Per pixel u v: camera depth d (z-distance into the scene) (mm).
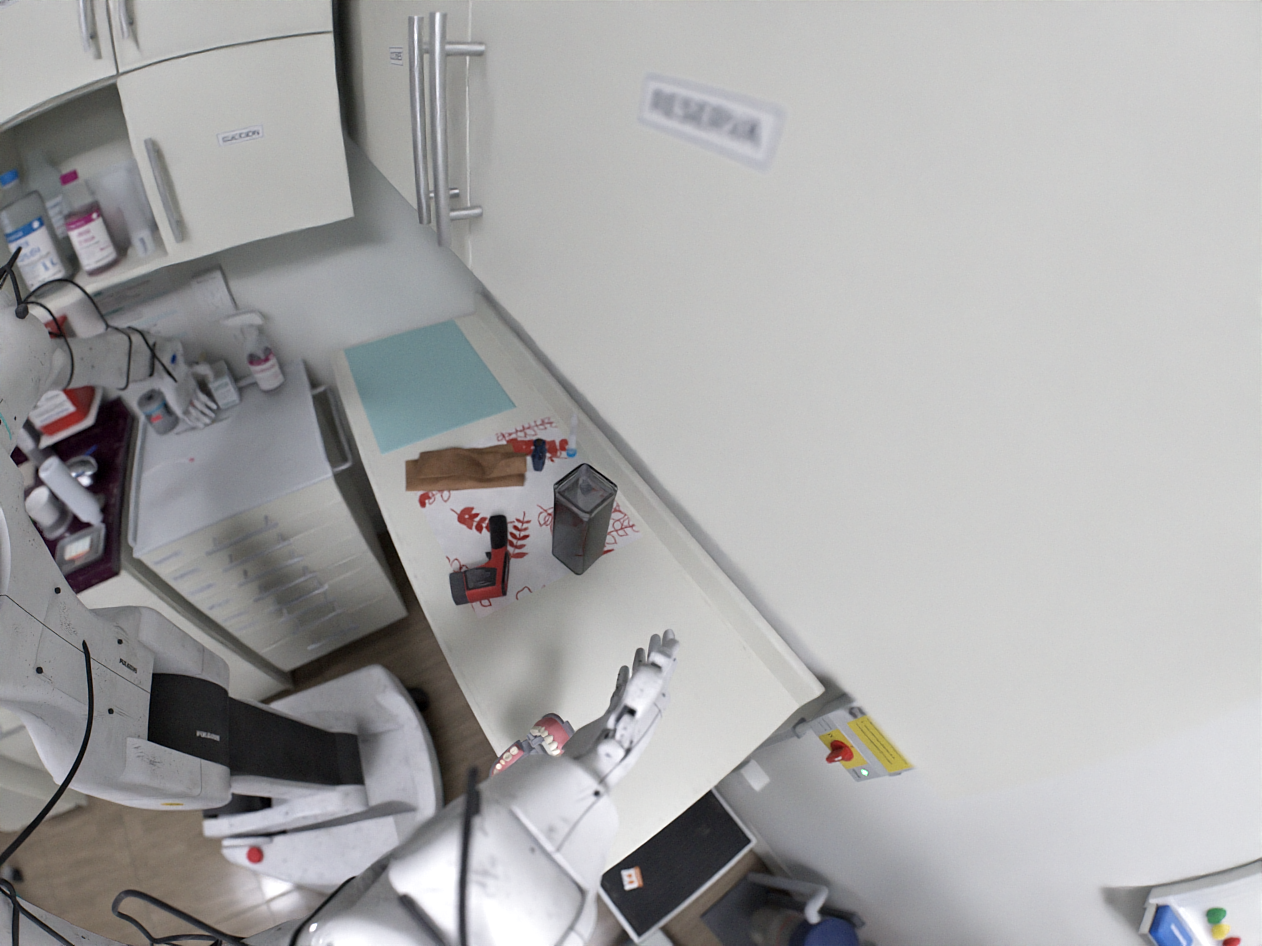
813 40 100
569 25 172
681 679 705
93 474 638
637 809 562
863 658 177
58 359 260
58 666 205
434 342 1185
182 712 381
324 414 1222
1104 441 83
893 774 530
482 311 1248
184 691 398
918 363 120
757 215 144
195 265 739
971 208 91
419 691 1219
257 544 838
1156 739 79
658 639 422
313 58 470
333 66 497
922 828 577
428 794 908
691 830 1028
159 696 370
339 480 995
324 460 853
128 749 263
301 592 1021
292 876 667
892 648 162
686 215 170
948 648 140
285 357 1031
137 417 828
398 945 144
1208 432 61
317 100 519
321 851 723
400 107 419
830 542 172
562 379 1056
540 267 283
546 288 287
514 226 293
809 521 178
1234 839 169
